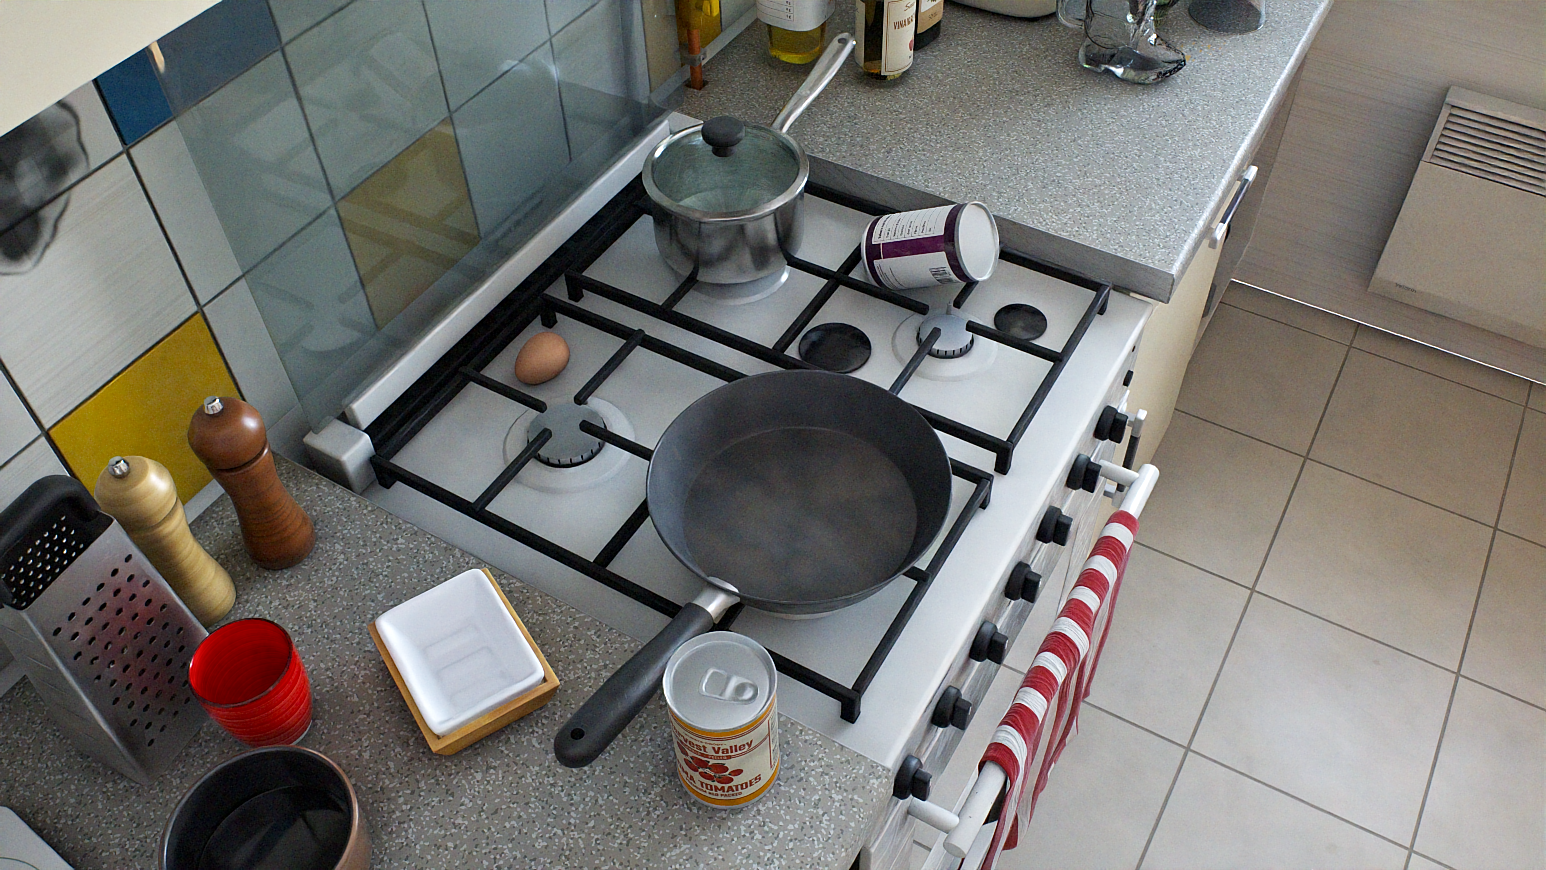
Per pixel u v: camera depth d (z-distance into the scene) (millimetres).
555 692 925
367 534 1029
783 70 1479
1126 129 1383
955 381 1182
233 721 839
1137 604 2039
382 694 927
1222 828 1778
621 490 1103
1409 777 1820
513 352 1224
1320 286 2467
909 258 1197
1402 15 2046
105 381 922
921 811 1071
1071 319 1235
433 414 1134
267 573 1004
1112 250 1245
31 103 459
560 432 1129
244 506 958
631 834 850
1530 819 1768
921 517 1010
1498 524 2126
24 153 797
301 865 832
